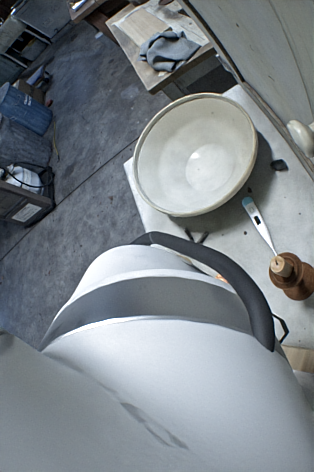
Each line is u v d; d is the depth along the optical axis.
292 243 0.427
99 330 0.055
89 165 2.103
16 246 2.489
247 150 0.464
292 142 0.391
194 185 0.546
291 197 0.441
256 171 0.485
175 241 0.105
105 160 2.012
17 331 2.251
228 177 0.508
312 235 0.409
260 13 0.140
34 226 2.371
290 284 0.293
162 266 0.106
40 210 2.201
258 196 0.475
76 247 1.991
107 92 2.214
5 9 2.965
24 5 2.591
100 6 1.118
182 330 0.053
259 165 0.484
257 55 0.244
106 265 0.105
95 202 1.974
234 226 0.491
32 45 3.387
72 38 3.067
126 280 0.075
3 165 2.206
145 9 0.896
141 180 0.533
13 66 3.596
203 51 0.672
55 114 2.634
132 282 0.073
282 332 0.406
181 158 0.564
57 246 2.119
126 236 1.754
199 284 0.072
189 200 0.520
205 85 1.354
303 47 0.114
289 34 0.116
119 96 2.107
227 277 0.074
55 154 2.426
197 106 0.508
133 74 2.084
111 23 1.009
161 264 0.108
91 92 2.357
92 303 0.068
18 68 3.671
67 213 2.129
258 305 0.060
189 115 0.529
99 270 0.103
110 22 1.018
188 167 0.562
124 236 1.763
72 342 0.055
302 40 0.107
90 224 1.956
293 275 0.291
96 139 2.131
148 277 0.075
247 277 0.069
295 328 0.395
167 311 0.059
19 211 2.138
